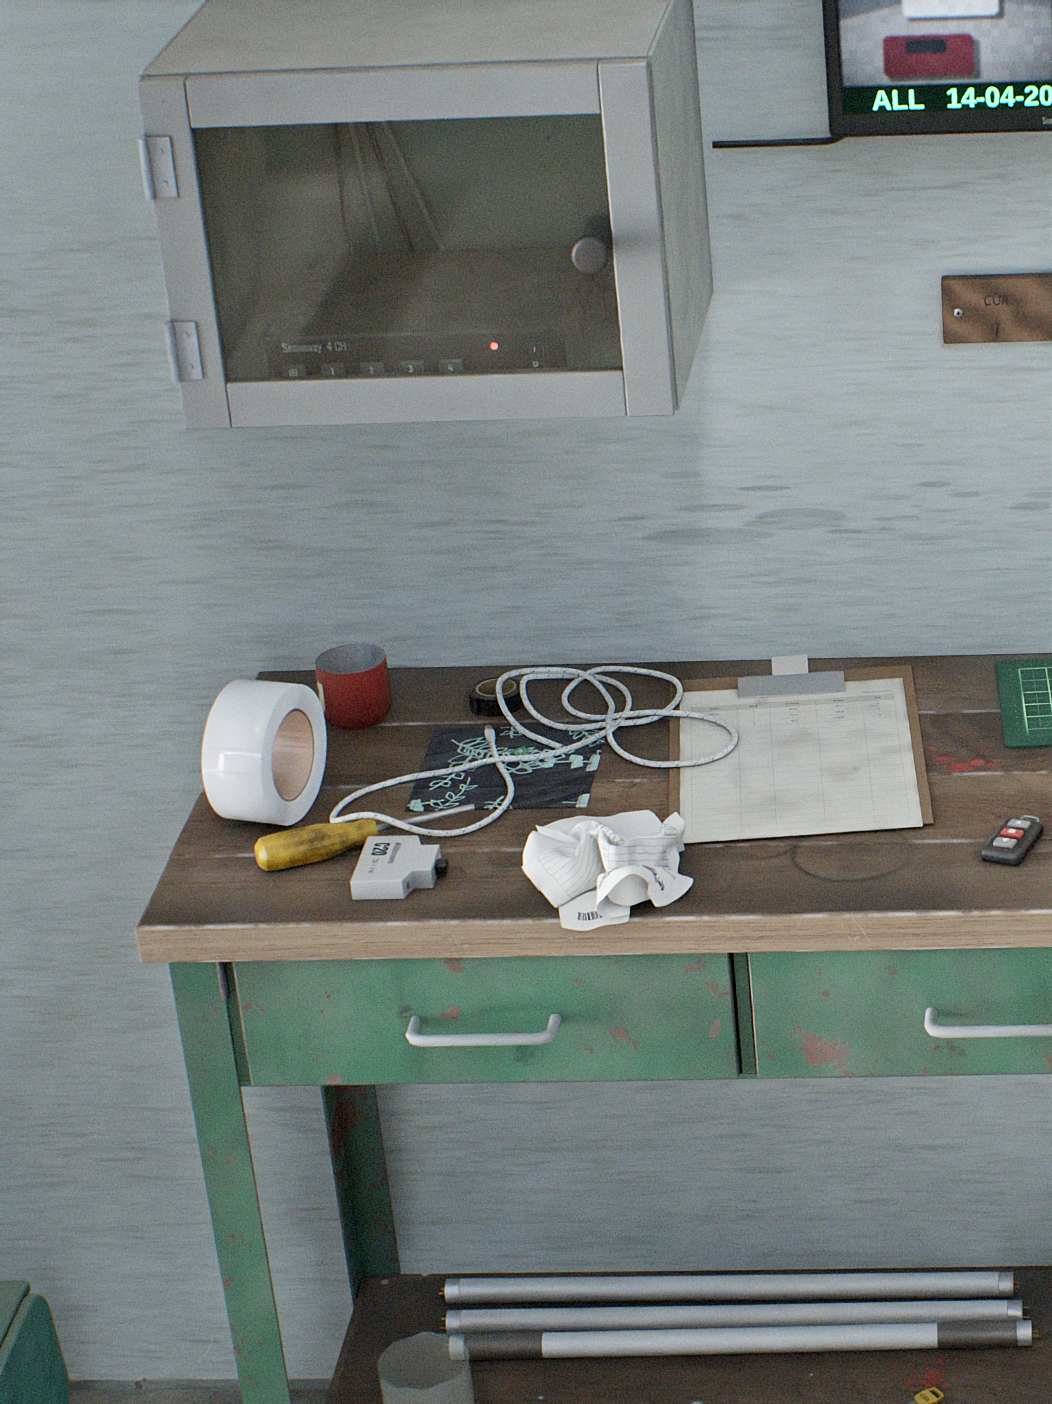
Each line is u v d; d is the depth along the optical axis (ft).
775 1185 11.599
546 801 9.829
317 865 9.545
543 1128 11.520
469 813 9.791
